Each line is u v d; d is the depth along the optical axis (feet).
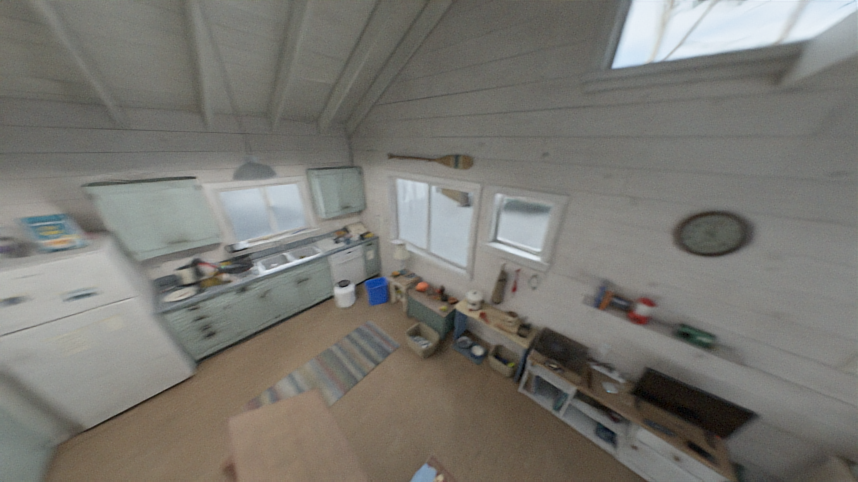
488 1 5.932
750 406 5.075
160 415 7.229
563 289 7.077
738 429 4.884
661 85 4.441
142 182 7.002
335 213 12.035
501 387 8.261
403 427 7.047
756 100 3.810
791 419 4.720
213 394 7.851
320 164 11.658
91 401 6.623
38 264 5.330
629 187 5.252
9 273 5.089
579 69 5.171
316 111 10.204
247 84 7.594
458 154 8.043
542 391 7.927
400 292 12.170
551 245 6.828
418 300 10.383
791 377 4.537
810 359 4.314
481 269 9.053
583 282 6.612
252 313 9.675
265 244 10.853
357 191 12.645
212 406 7.499
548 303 7.573
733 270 4.592
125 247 7.082
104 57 5.487
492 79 6.484
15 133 5.807
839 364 4.105
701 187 4.523
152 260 8.284
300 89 8.601
